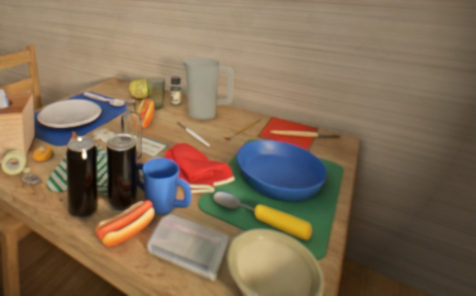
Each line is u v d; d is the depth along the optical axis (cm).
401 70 99.6
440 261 98.6
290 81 117.7
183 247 62.3
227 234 67.5
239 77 128.0
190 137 104.9
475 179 92.6
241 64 127.1
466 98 92.1
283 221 67.2
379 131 104.2
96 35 167.7
